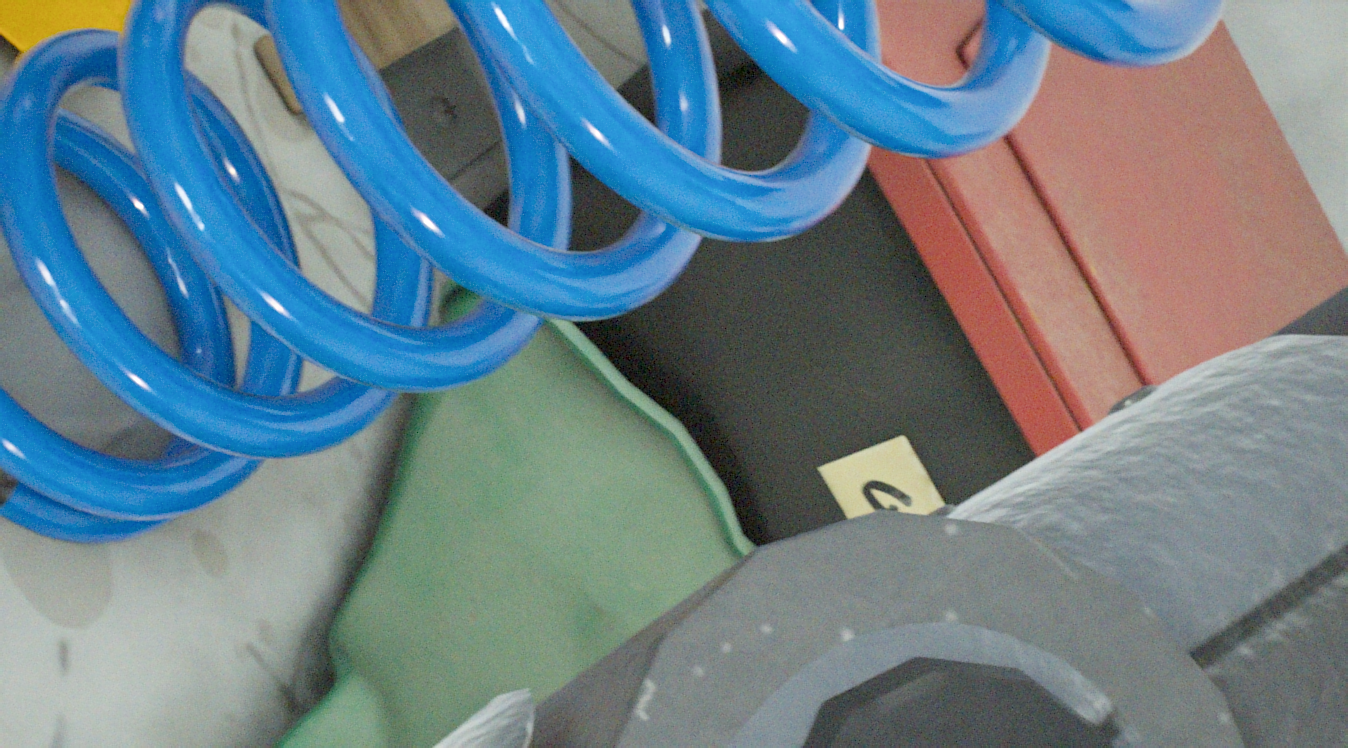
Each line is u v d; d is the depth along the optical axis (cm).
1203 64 63.6
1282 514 8.5
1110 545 8.4
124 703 43.2
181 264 47.5
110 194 47.0
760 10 33.0
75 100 47.7
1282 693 8.2
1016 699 7.5
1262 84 74.3
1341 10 72.5
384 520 49.4
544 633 50.8
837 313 52.7
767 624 7.5
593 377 53.1
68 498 42.0
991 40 37.4
